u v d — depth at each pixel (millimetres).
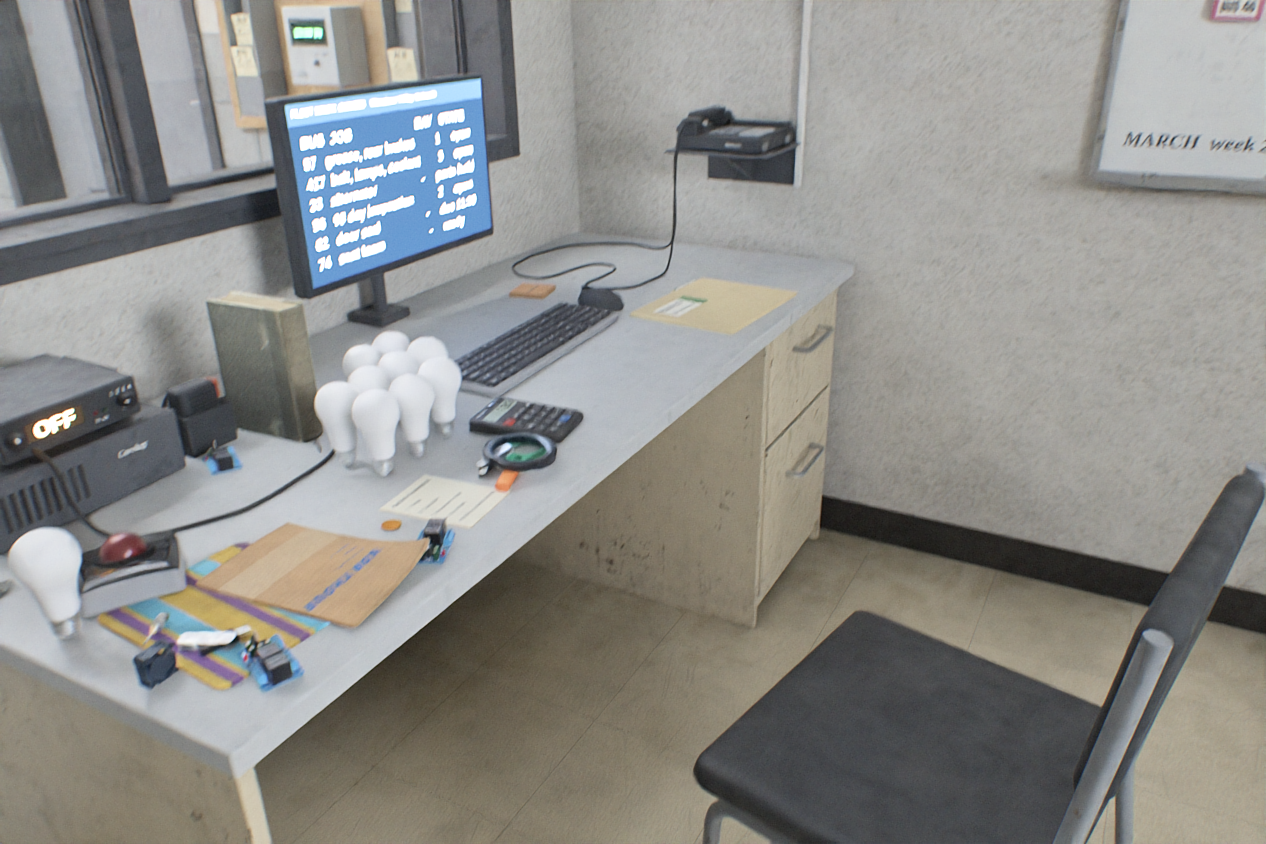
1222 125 1813
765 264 2235
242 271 1663
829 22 2098
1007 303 2138
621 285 2094
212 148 3161
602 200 2538
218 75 3042
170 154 3535
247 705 868
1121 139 1901
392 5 2538
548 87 2357
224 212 1581
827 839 1040
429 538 1098
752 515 2064
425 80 1759
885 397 2361
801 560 2442
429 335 1806
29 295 1352
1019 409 2213
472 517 1171
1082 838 839
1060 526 2270
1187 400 2035
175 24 3277
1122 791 1217
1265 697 1947
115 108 1492
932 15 1995
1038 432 2212
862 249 2251
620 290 2059
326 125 1563
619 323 1853
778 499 2145
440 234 1864
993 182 2059
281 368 1336
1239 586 2125
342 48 2624
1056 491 2243
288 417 1369
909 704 1223
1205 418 2031
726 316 1856
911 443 2373
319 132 1553
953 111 2044
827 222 2267
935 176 2111
